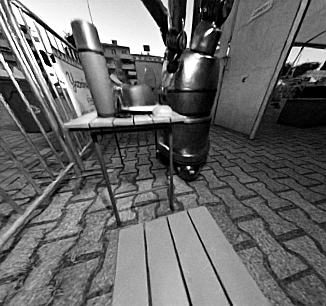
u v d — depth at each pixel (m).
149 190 0.594
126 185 0.886
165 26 0.723
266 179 0.939
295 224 0.630
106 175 0.497
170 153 0.542
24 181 0.955
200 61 0.602
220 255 0.271
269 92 1.425
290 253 0.521
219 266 0.255
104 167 0.482
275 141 1.650
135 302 0.215
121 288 0.229
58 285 0.438
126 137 1.878
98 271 0.472
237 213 0.677
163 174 1.000
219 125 2.504
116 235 0.581
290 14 1.206
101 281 0.447
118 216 0.600
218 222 0.630
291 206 0.725
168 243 0.291
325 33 3.603
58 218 0.670
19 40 0.643
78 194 0.819
